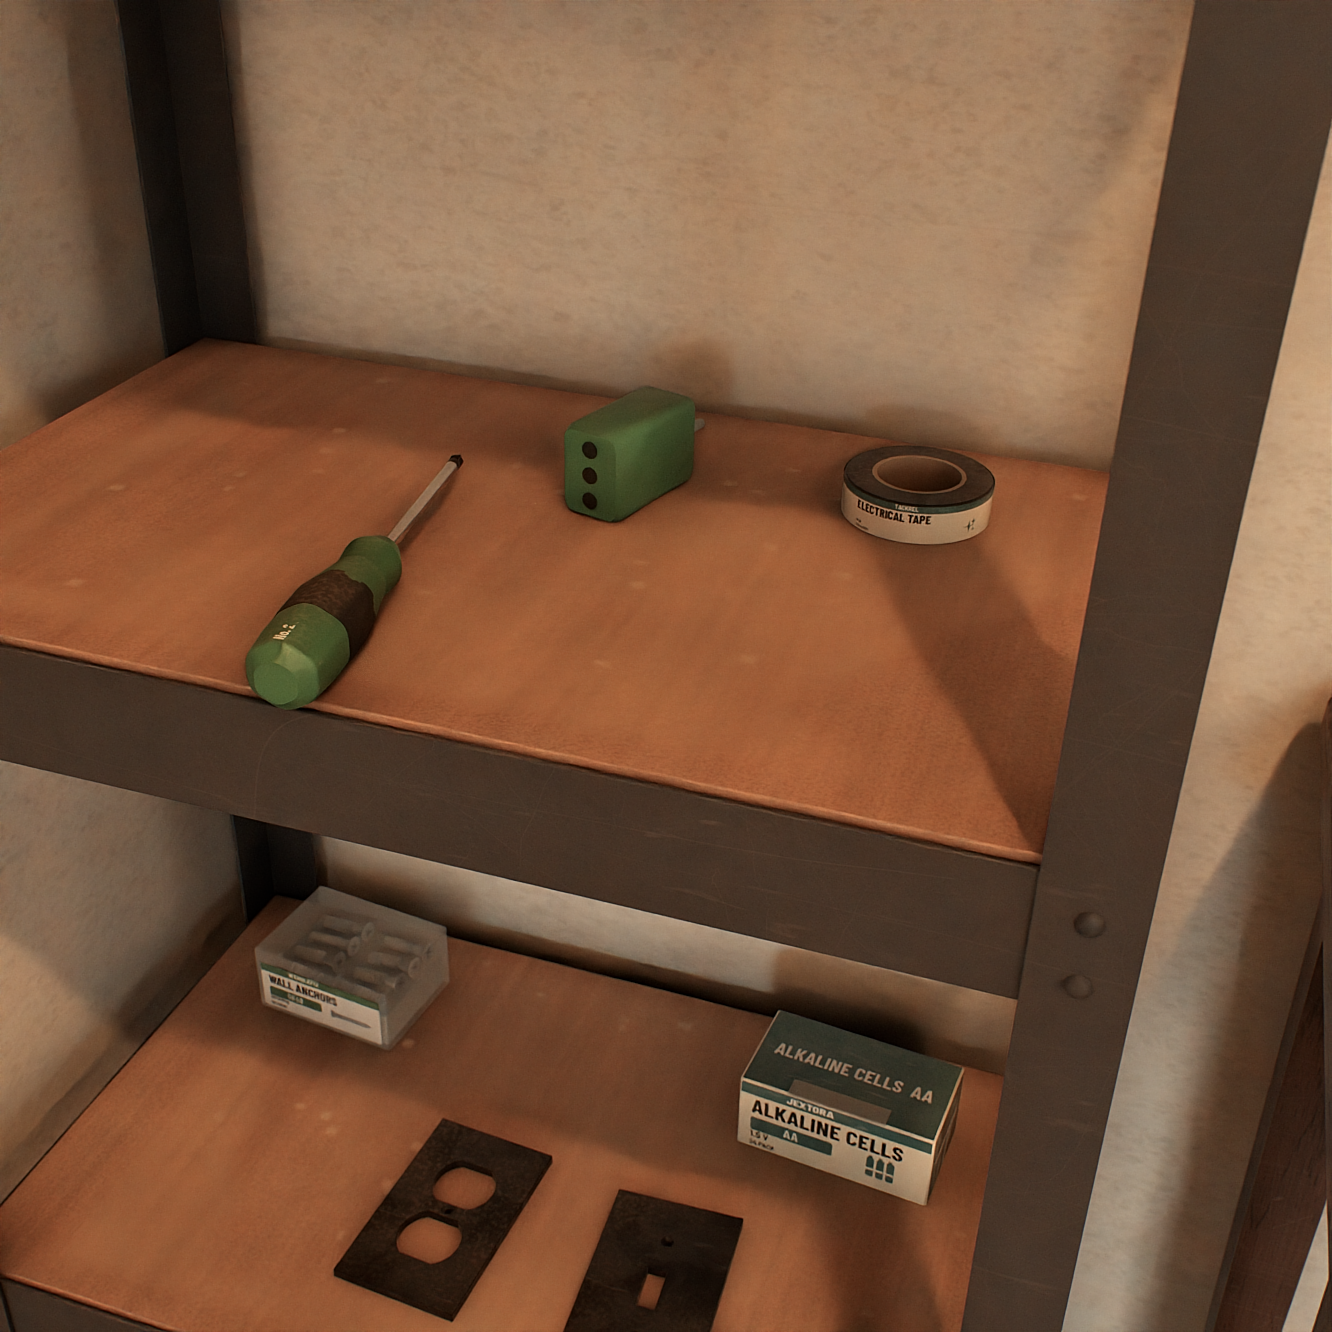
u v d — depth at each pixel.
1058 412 0.800
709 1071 0.978
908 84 0.749
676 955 1.055
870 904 0.544
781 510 0.734
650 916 1.046
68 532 0.696
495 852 0.587
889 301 0.800
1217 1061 0.957
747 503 0.739
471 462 0.771
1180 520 0.443
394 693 0.591
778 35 0.757
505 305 0.869
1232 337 0.416
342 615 0.590
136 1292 0.834
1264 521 0.793
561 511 0.727
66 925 0.967
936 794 0.544
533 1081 0.967
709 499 0.742
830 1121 0.892
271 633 0.572
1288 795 0.860
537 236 0.844
